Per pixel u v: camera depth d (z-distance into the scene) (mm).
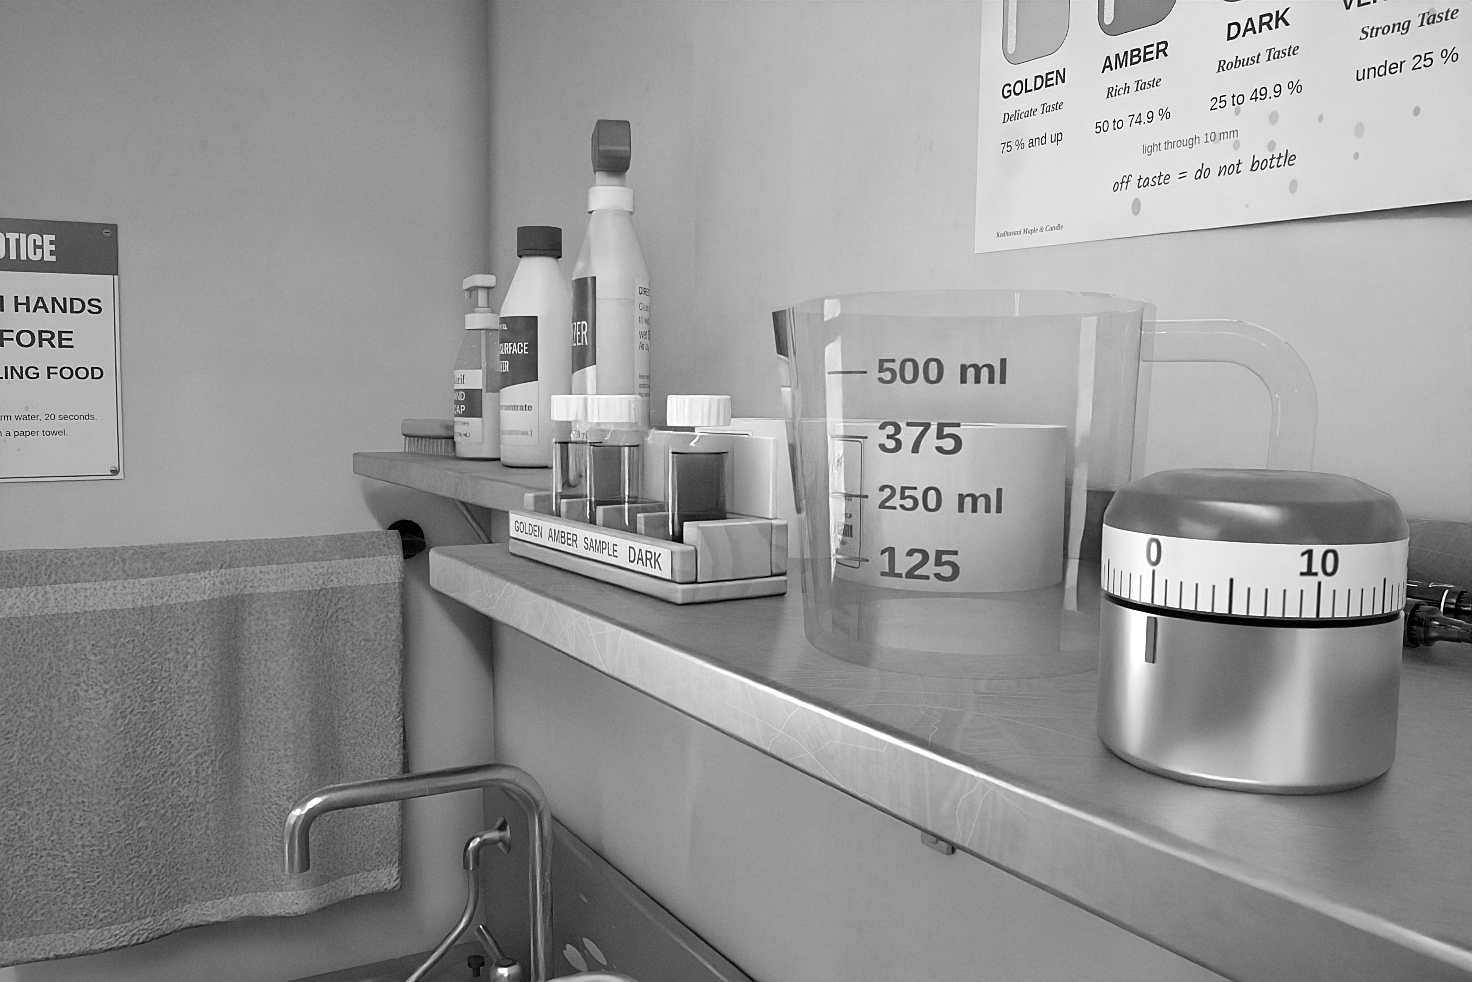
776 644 372
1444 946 165
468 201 1308
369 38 1239
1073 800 229
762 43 814
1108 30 550
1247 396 495
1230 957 196
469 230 1311
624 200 825
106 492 1145
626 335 803
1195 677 232
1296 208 469
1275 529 223
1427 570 425
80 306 1119
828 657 353
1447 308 420
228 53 1170
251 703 1154
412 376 1291
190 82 1154
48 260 1102
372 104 1246
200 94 1160
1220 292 505
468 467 953
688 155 912
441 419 1188
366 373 1266
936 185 663
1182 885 205
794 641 376
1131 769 246
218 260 1181
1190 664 232
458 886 1362
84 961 1163
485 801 1338
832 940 781
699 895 942
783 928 834
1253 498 228
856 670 337
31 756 1054
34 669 1051
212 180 1172
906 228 687
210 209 1173
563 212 1132
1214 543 228
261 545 1148
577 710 1147
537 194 1189
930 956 692
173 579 1102
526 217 1218
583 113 1083
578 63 1090
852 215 732
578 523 517
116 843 1088
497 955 1165
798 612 428
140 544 1164
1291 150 470
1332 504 225
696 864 945
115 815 1086
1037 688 316
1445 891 182
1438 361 424
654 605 440
